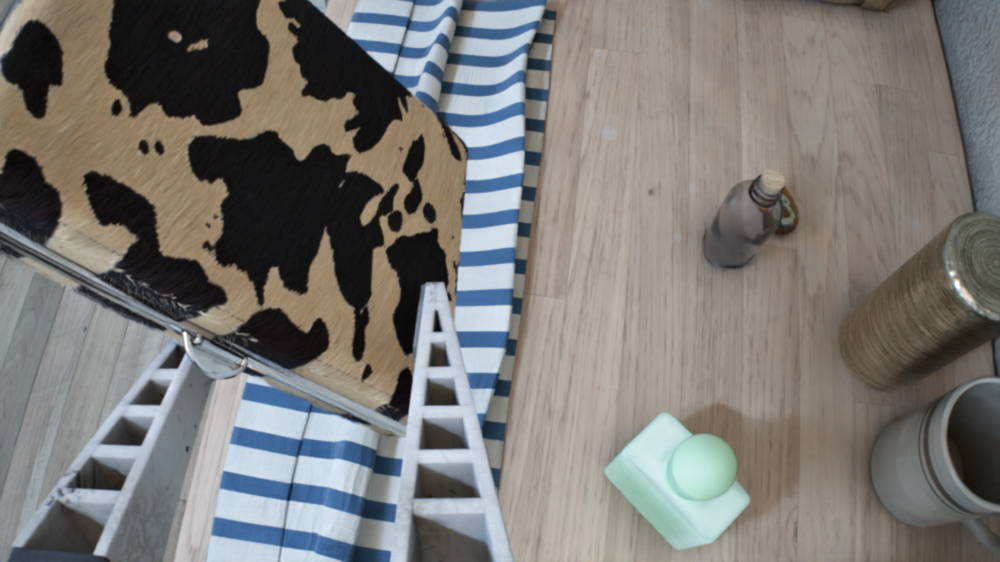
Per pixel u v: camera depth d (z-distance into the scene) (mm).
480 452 132
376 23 620
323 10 1317
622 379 506
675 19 635
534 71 604
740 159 578
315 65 174
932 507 418
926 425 416
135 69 131
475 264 528
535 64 607
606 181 567
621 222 553
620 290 532
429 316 165
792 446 488
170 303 133
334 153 172
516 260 538
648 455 412
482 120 579
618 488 472
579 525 466
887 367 471
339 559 432
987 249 389
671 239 549
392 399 171
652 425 422
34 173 111
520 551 459
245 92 153
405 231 187
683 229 552
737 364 511
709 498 374
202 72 144
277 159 156
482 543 127
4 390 1370
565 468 481
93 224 118
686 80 608
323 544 434
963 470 475
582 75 607
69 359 1402
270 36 164
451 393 151
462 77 601
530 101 592
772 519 468
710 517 398
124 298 130
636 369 509
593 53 617
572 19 631
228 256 140
